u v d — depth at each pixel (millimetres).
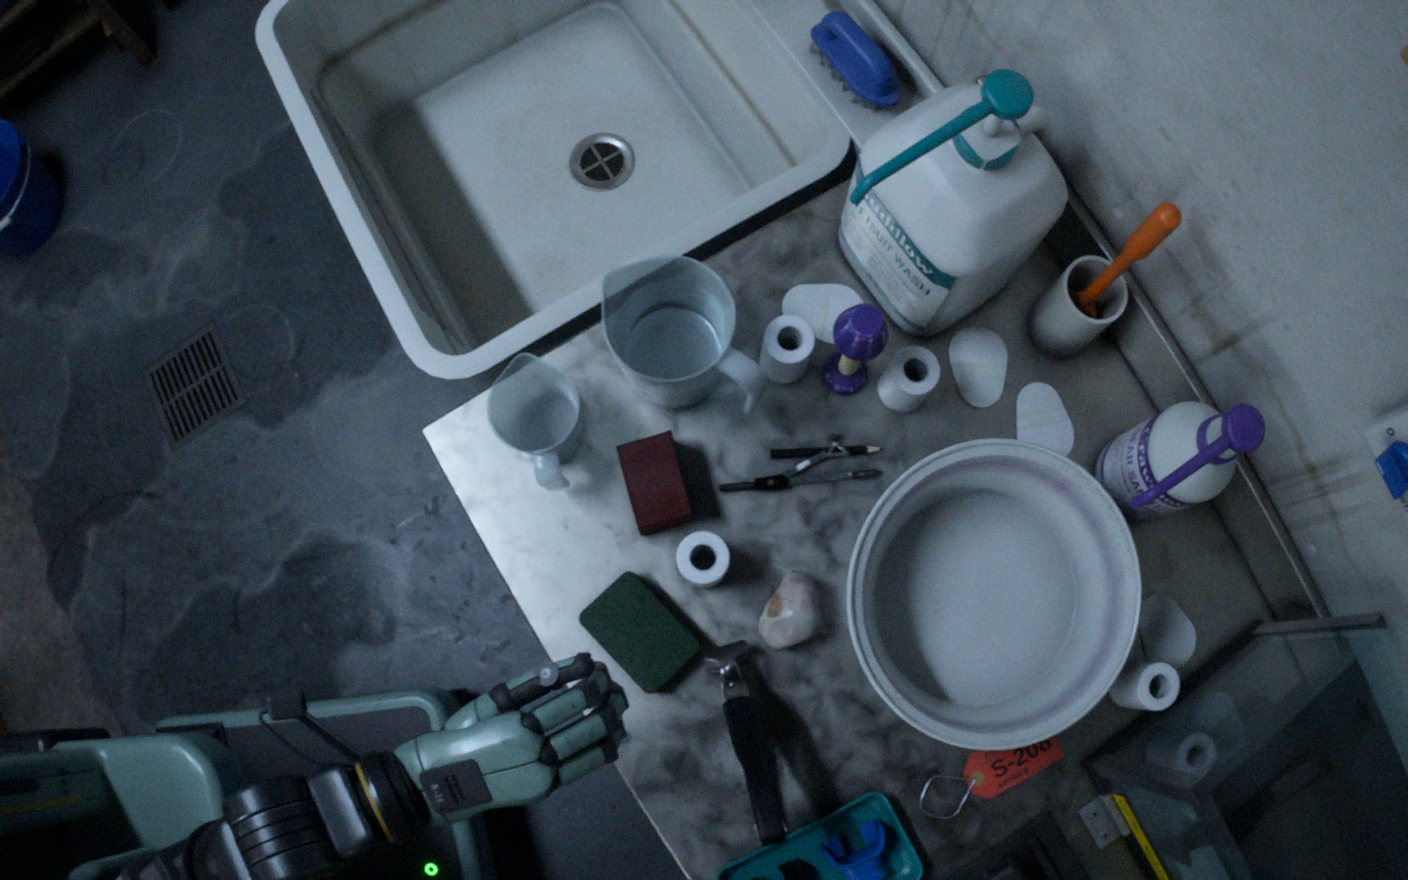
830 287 997
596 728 658
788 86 1108
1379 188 541
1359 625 711
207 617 1828
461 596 1835
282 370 1926
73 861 955
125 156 2039
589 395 981
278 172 2015
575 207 1405
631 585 913
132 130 2053
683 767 910
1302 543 841
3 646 1816
